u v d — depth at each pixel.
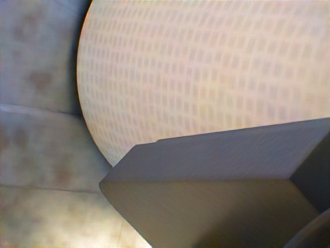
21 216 0.140
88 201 0.144
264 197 0.060
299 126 0.061
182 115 0.104
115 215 0.147
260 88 0.089
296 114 0.083
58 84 0.139
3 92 0.136
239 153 0.065
